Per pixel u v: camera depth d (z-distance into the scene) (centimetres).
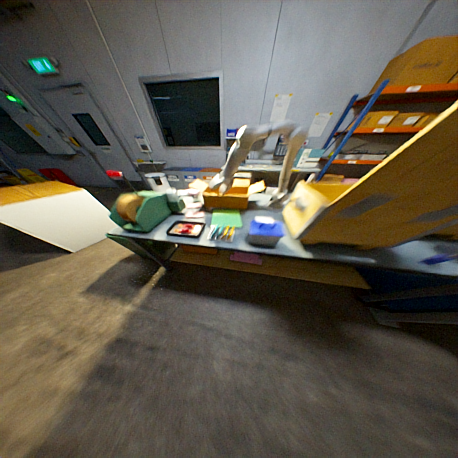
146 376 62.2
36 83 182.4
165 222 66.1
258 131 44.1
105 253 132.8
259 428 50.7
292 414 53.3
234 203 76.9
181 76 153.1
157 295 95.7
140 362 66.2
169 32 129.9
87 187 340.5
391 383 60.2
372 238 42.1
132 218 53.0
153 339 74.0
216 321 81.5
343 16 109.3
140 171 279.7
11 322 81.2
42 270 115.0
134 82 164.6
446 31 107.3
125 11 124.3
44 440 48.7
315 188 54.9
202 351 69.7
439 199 26.2
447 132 16.5
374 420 52.1
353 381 60.7
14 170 347.2
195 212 73.6
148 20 126.3
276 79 143.4
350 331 77.0
